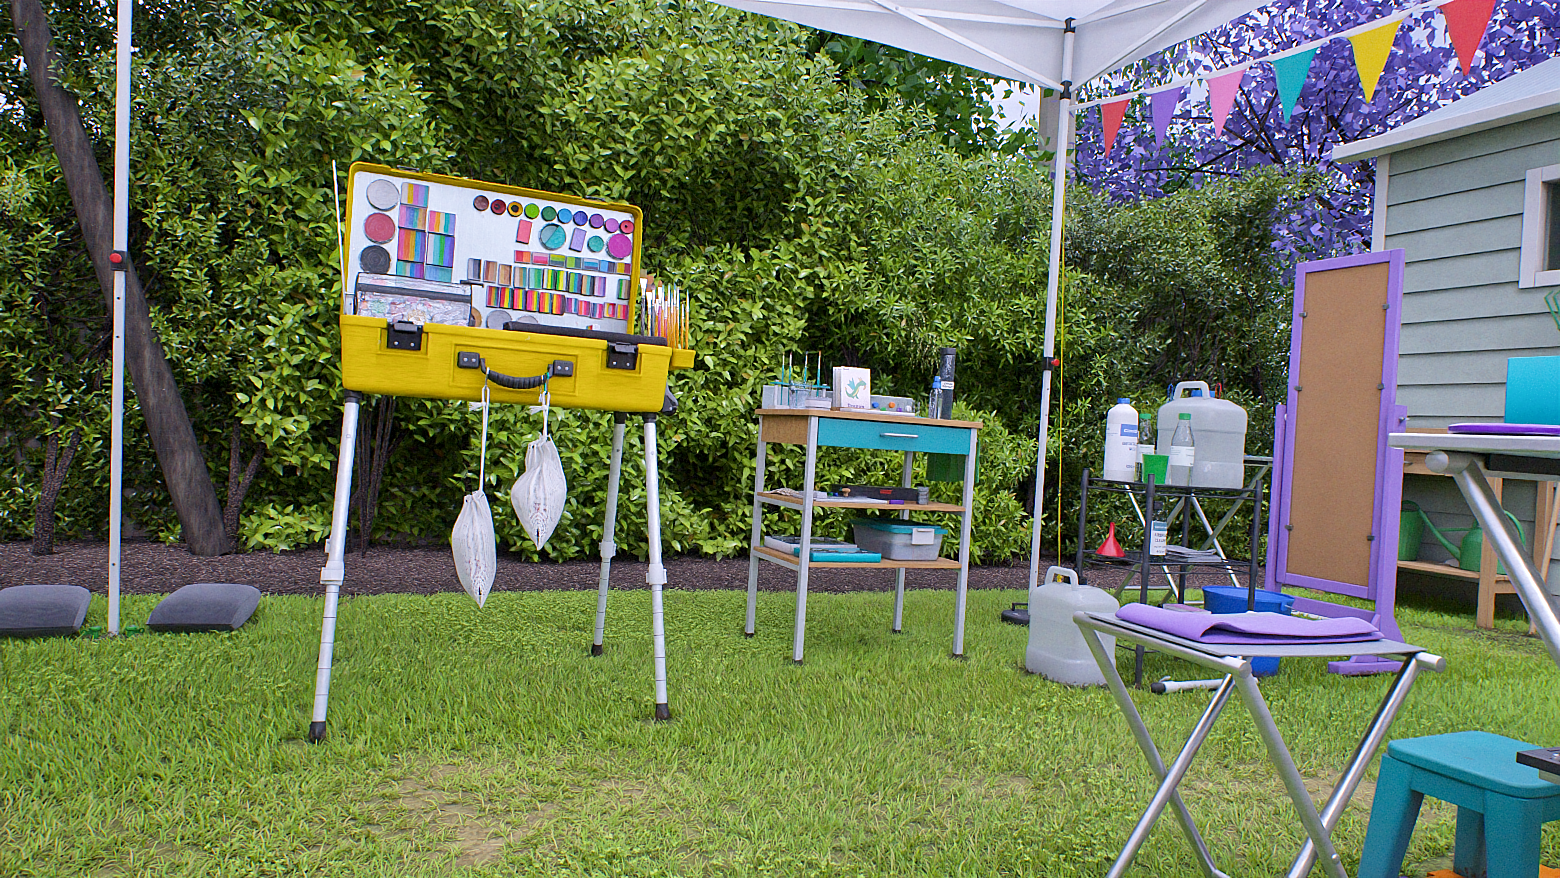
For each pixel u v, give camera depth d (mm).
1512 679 3237
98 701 2034
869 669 2842
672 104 4814
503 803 1680
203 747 1854
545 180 5001
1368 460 3338
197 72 3951
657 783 1822
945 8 3583
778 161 5027
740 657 2862
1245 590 3308
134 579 3457
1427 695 2906
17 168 4023
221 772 1707
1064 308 5578
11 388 4125
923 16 3495
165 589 3314
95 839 1416
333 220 4101
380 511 4748
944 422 2973
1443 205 5125
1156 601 4564
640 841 1562
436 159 4748
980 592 4416
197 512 4057
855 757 2047
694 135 4713
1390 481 3238
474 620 3020
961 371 5971
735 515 5059
